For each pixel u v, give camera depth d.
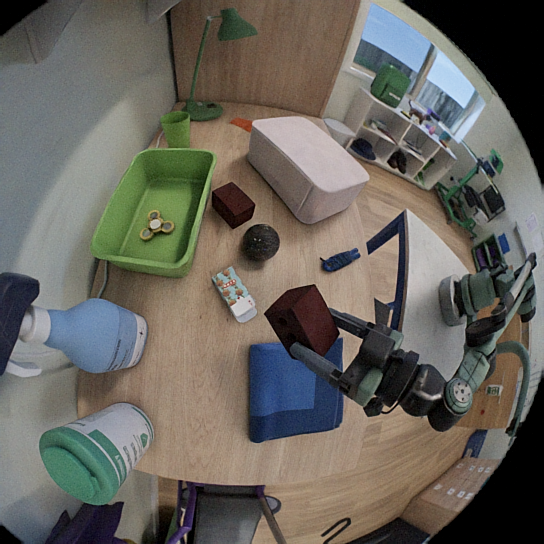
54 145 0.194
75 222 0.304
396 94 0.757
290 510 0.679
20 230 0.179
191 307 0.359
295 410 0.294
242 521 0.311
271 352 0.319
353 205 0.451
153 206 0.422
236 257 0.391
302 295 0.211
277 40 0.324
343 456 0.265
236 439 0.287
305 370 0.317
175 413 0.300
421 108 0.898
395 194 1.494
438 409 0.079
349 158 0.353
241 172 0.464
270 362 0.311
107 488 0.109
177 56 0.411
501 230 0.796
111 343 0.215
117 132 0.351
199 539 0.269
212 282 0.374
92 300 0.214
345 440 0.279
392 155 1.463
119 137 0.367
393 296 1.152
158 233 0.400
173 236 0.399
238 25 0.234
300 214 0.401
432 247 0.390
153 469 0.257
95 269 0.394
